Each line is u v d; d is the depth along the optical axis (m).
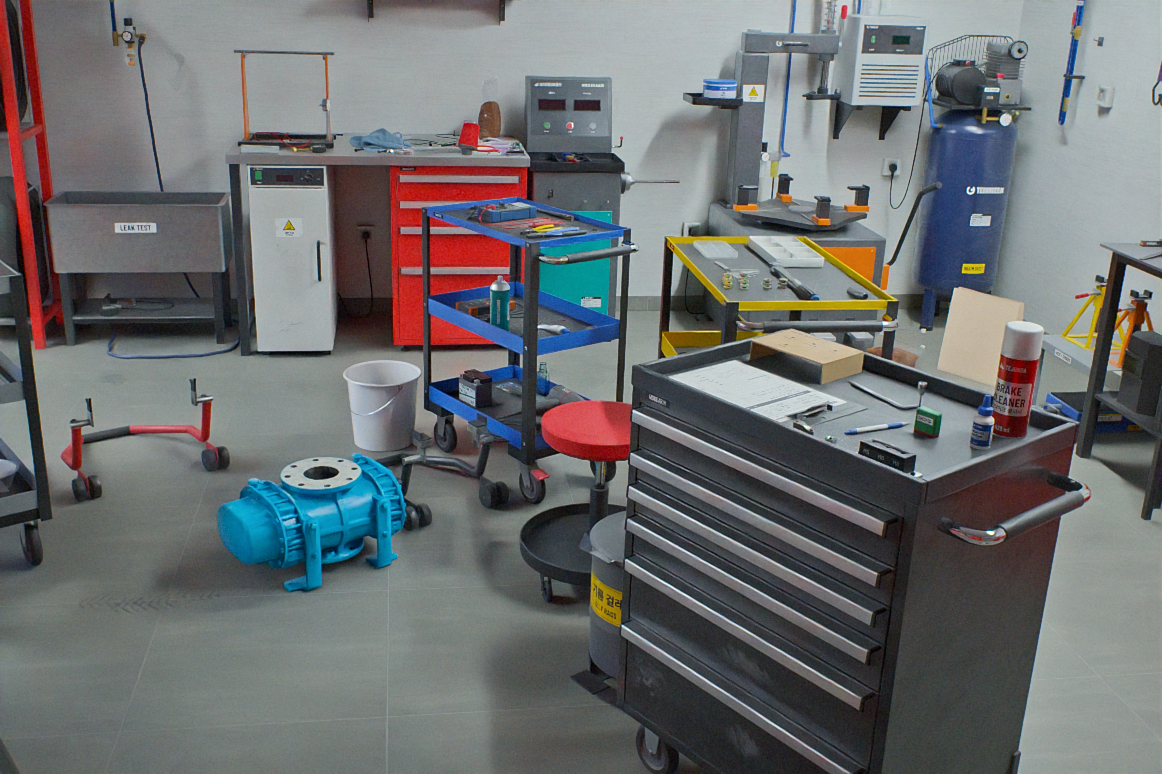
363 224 5.805
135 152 5.543
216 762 2.642
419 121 5.680
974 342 5.262
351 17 5.482
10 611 3.206
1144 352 4.159
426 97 5.648
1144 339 4.178
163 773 2.601
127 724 2.760
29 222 5.084
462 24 5.562
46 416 4.524
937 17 5.871
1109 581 3.570
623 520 2.948
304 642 3.110
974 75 5.593
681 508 2.307
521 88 5.697
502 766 2.662
